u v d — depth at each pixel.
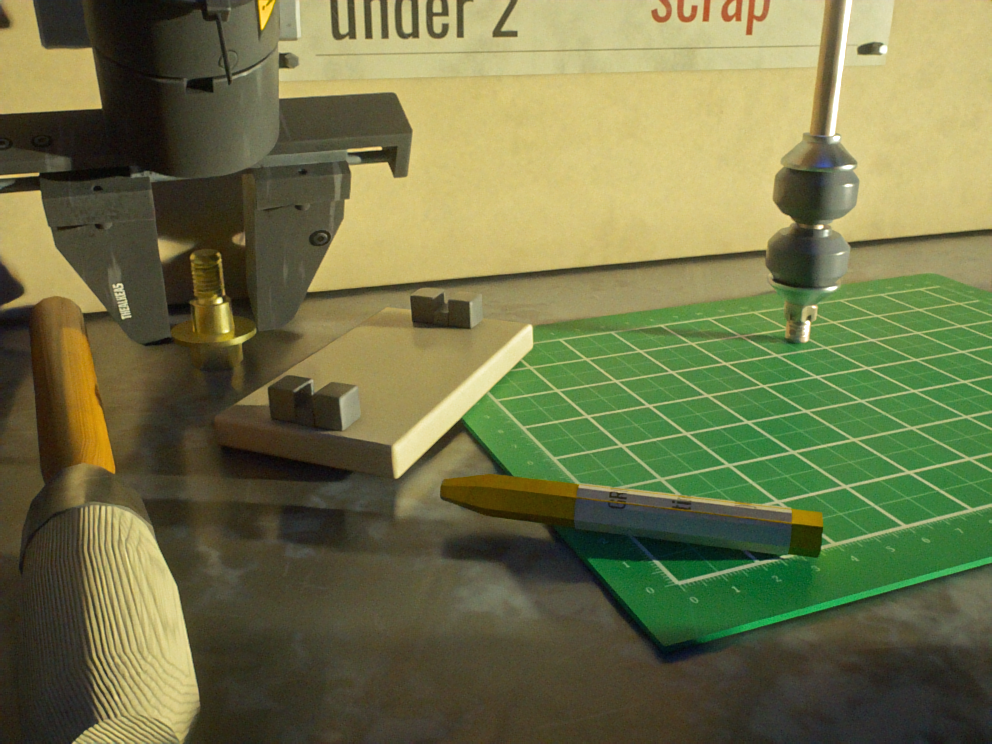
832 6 0.369
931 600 0.251
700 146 0.529
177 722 0.178
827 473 0.309
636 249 0.539
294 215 0.362
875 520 0.282
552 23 0.477
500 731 0.206
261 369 0.396
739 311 0.460
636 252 0.539
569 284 0.509
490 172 0.495
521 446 0.326
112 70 0.291
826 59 0.376
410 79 0.465
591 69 0.492
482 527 0.283
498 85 0.480
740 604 0.244
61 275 0.445
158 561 0.219
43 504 0.238
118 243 0.345
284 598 0.250
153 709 0.174
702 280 0.517
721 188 0.543
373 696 0.216
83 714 0.170
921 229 0.600
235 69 0.293
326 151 0.346
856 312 0.460
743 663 0.227
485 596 0.251
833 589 0.250
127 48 0.281
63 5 0.331
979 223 0.613
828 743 0.203
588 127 0.504
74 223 0.325
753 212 0.555
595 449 0.324
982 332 0.434
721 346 0.416
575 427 0.340
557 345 0.416
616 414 0.350
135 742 0.173
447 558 0.268
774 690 0.218
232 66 0.291
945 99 0.571
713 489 0.299
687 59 0.507
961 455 0.321
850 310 0.463
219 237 0.462
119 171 0.328
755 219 0.557
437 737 0.204
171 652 0.187
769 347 0.415
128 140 0.309
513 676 0.222
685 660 0.228
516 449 0.324
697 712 0.212
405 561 0.266
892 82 0.555
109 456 0.283
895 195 0.584
